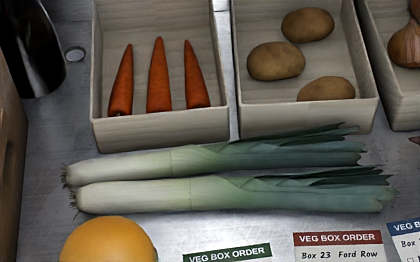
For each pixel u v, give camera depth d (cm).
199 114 82.8
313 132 85.1
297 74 92.4
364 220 78.6
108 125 82.8
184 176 84.2
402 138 86.7
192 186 77.9
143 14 100.7
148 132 84.6
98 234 67.5
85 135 89.6
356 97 91.3
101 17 100.4
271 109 82.9
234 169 82.7
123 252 66.1
